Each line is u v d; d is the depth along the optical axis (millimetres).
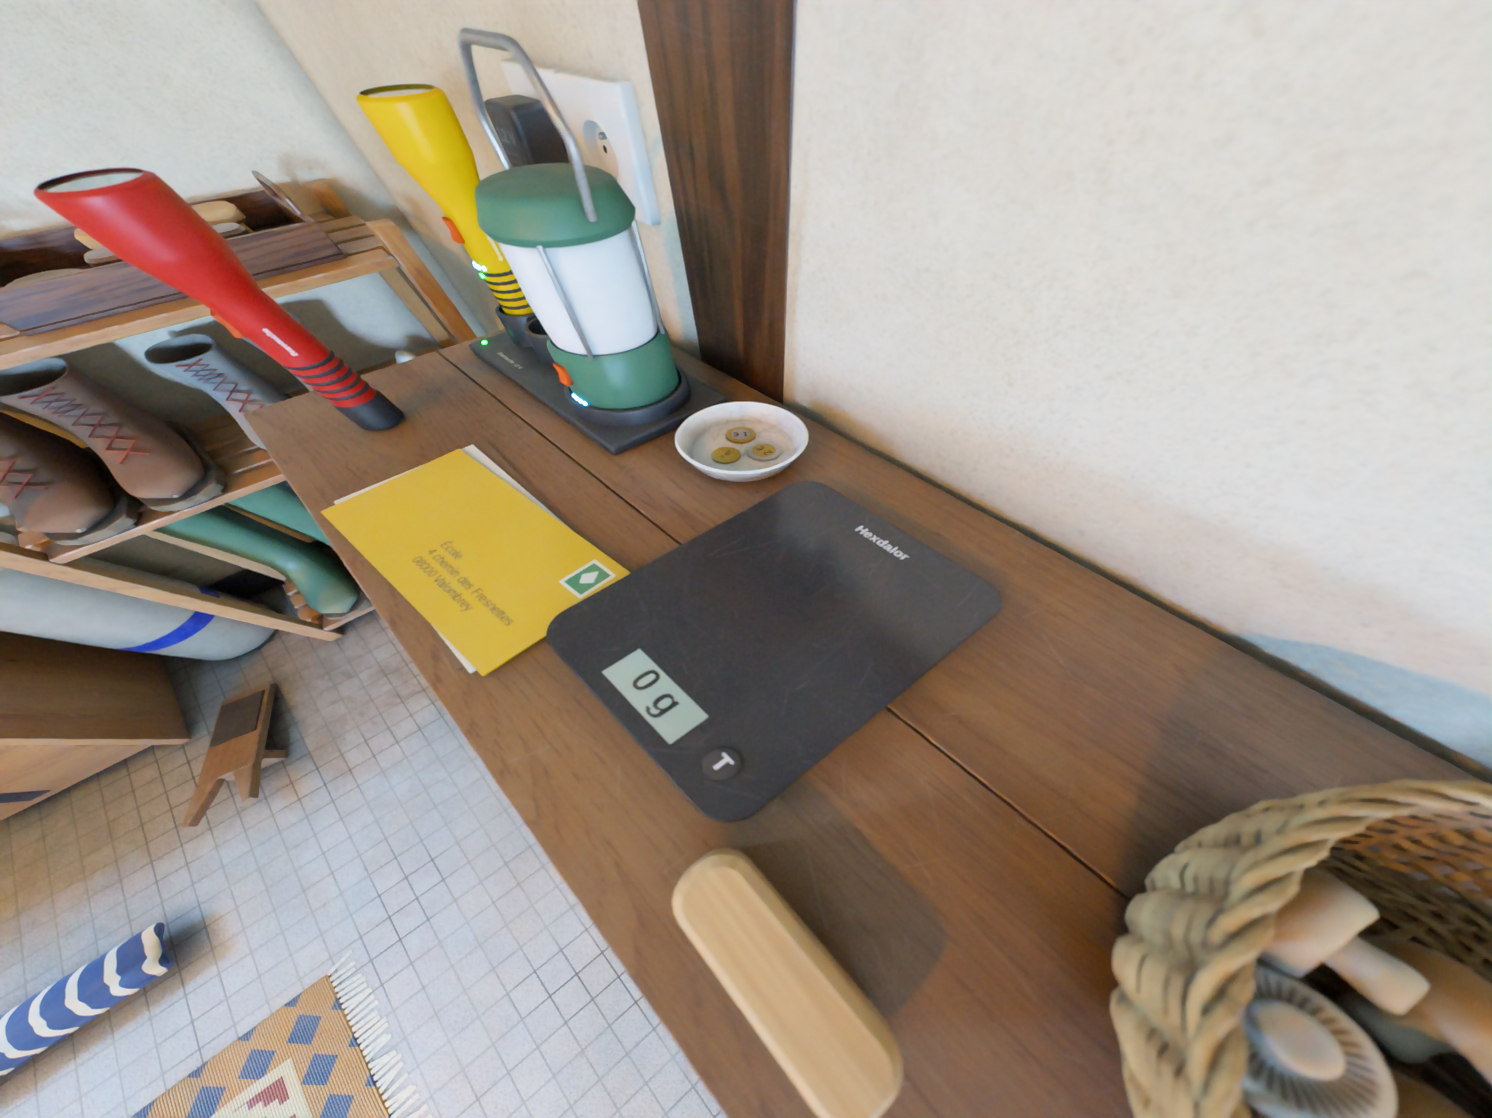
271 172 682
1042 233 191
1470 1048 140
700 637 250
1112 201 170
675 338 465
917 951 186
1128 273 182
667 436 373
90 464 711
